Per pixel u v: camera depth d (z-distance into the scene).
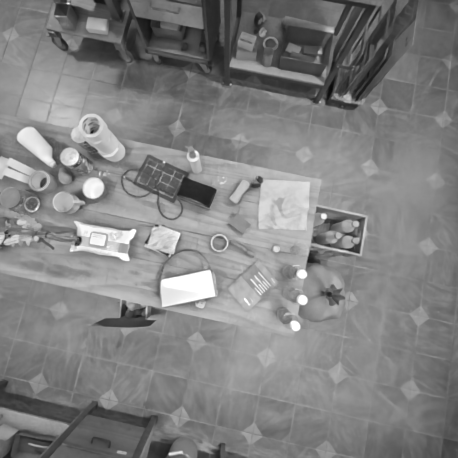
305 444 1.716
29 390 1.762
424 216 1.893
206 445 1.718
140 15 1.596
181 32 1.806
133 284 1.094
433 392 1.751
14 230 1.017
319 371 1.770
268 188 1.139
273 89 2.014
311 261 1.857
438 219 1.890
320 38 1.746
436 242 1.870
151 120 1.988
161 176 1.144
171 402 1.749
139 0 1.497
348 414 1.737
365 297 1.827
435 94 2.005
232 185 1.143
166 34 1.846
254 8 2.097
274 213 1.116
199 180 1.146
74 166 1.054
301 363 1.776
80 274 1.099
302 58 1.763
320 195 1.914
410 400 1.746
